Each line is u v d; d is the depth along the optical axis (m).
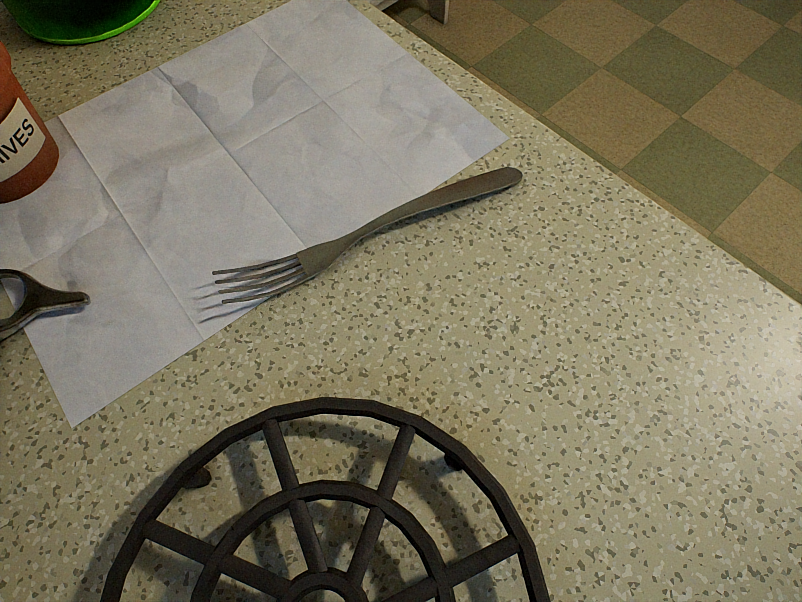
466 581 0.210
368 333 0.260
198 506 0.226
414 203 0.281
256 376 0.252
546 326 0.259
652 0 1.772
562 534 0.217
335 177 0.305
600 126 1.521
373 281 0.274
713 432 0.234
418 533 0.199
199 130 0.325
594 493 0.224
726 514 0.219
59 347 0.261
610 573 0.210
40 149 0.298
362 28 0.365
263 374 0.252
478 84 0.337
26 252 0.288
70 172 0.313
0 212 0.301
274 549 0.217
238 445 0.237
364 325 0.262
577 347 0.254
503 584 0.209
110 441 0.239
